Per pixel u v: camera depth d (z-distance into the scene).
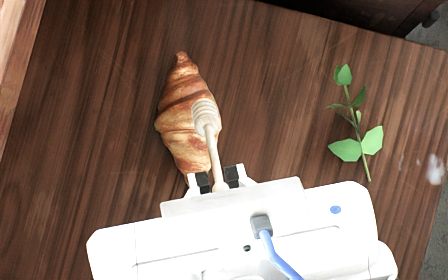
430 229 1.138
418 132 1.143
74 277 1.132
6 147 1.140
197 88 1.113
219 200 0.706
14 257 1.133
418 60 1.148
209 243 0.705
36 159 1.139
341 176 1.140
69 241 1.134
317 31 1.150
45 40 1.147
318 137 1.142
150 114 1.143
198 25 1.149
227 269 0.732
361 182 1.140
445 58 1.148
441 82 1.147
